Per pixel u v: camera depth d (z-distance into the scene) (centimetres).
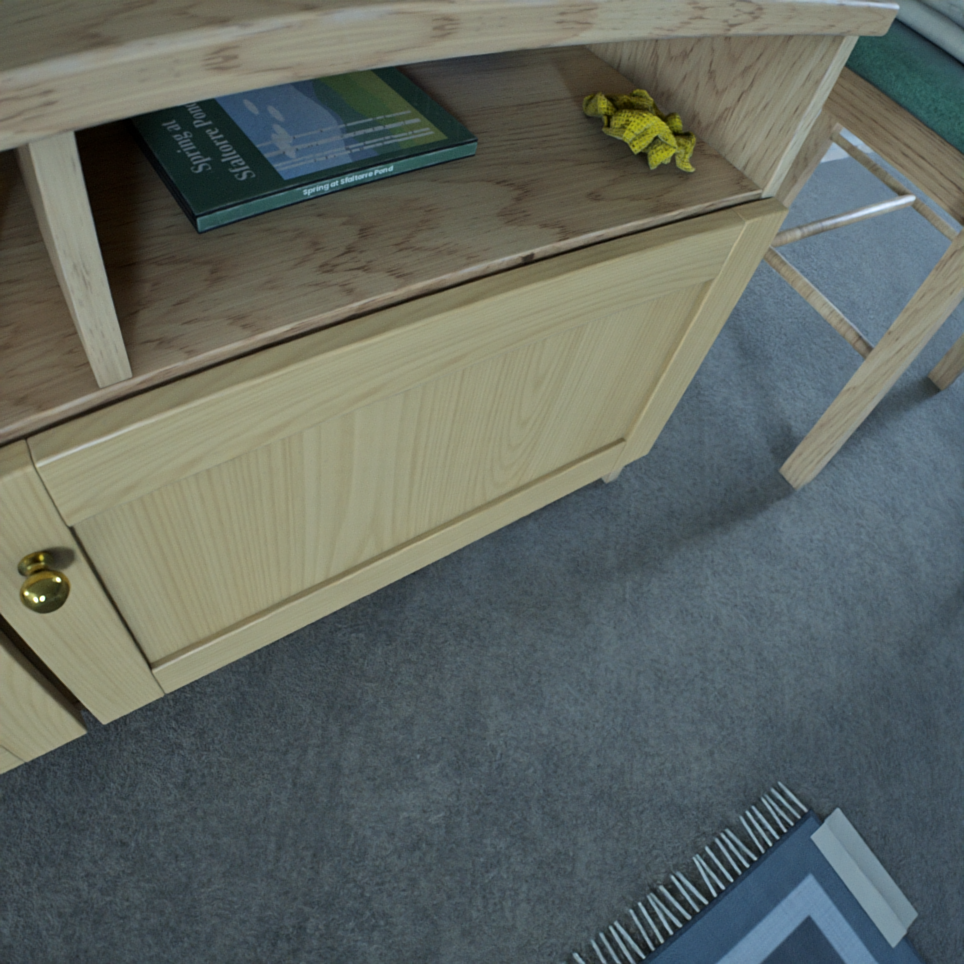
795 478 90.0
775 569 83.7
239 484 41.5
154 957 50.9
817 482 92.6
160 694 55.1
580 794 65.4
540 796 64.7
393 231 41.6
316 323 37.1
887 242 131.4
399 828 60.8
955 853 67.9
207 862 56.0
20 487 30.1
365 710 66.0
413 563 64.6
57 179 23.1
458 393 48.0
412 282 39.5
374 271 39.4
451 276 40.6
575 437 65.6
